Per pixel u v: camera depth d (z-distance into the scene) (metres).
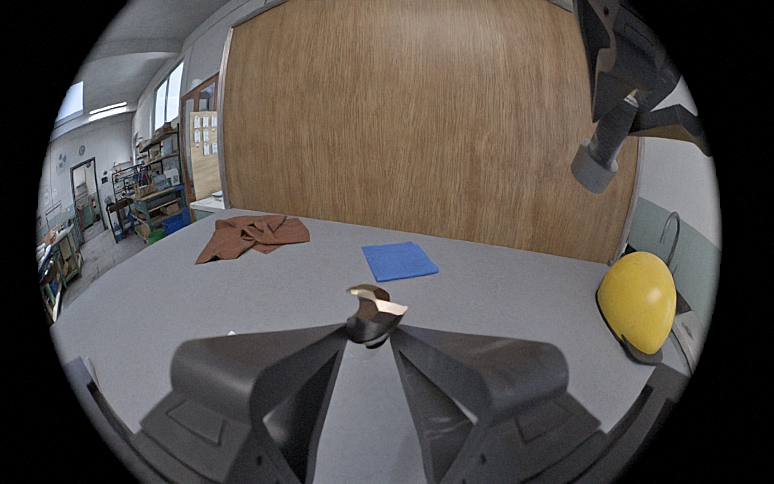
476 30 0.302
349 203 0.573
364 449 0.120
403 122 0.453
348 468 0.100
